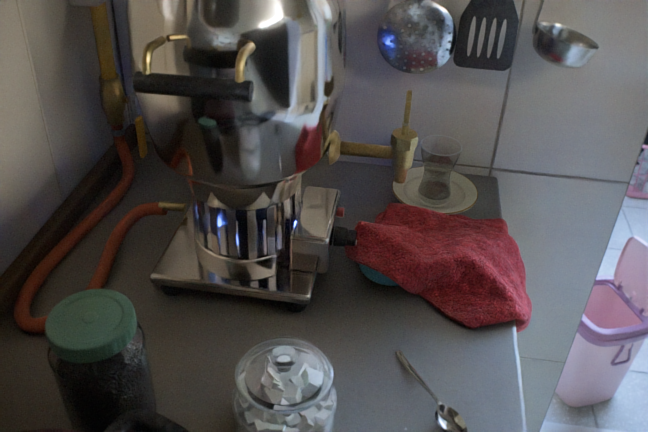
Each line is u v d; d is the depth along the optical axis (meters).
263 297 0.729
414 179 0.963
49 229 0.815
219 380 0.662
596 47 0.812
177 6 0.550
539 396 1.266
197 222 0.760
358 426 0.619
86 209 0.904
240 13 0.545
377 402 0.643
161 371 0.669
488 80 0.920
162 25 0.560
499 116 0.948
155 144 0.666
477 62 0.852
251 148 0.614
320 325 0.730
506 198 1.024
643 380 1.826
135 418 0.509
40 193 0.815
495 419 0.628
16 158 0.754
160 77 0.530
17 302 0.723
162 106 0.604
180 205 0.829
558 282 1.101
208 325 0.726
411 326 0.731
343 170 1.004
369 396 0.649
